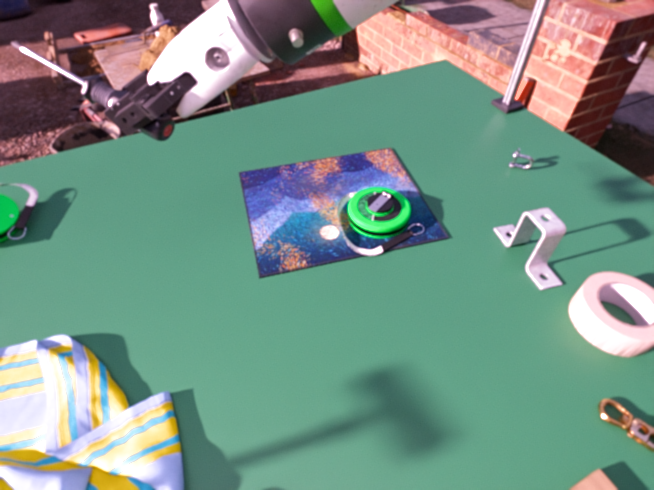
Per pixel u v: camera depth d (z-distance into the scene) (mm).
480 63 2148
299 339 619
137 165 917
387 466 501
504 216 802
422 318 644
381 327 633
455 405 551
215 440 522
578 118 1722
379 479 491
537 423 535
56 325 637
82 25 3741
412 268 713
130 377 579
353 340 618
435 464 502
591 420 538
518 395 560
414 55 2602
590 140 1898
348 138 988
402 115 1060
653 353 603
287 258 724
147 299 670
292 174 887
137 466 479
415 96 1128
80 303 665
